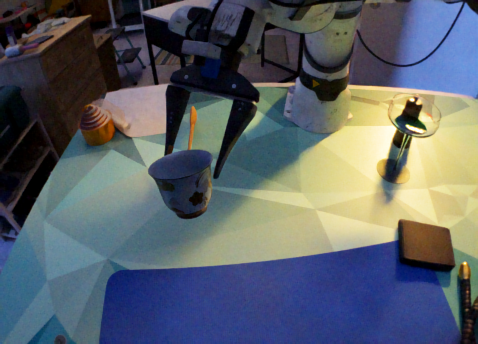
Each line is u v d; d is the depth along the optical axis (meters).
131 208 0.571
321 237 0.517
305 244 0.508
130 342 0.379
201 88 0.413
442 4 1.116
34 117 1.382
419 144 0.699
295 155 0.675
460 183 0.596
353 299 0.425
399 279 0.442
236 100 0.387
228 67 0.392
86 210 0.566
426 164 0.645
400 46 1.296
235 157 0.674
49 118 1.463
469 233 0.496
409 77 1.406
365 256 0.479
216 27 0.363
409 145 0.680
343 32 0.550
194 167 0.425
